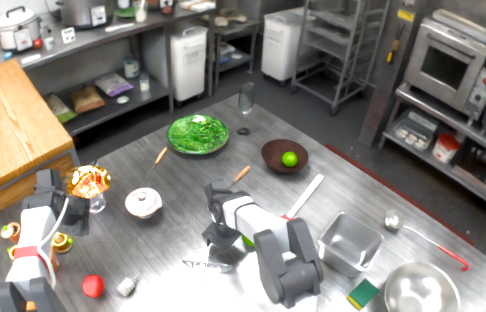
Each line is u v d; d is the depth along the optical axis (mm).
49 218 534
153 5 2401
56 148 1029
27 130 1082
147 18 2290
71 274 812
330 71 3650
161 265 877
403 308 808
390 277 815
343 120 3038
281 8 3742
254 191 1123
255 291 843
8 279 389
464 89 1927
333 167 1247
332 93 3413
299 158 1244
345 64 2676
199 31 2722
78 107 2345
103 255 876
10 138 1039
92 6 1999
